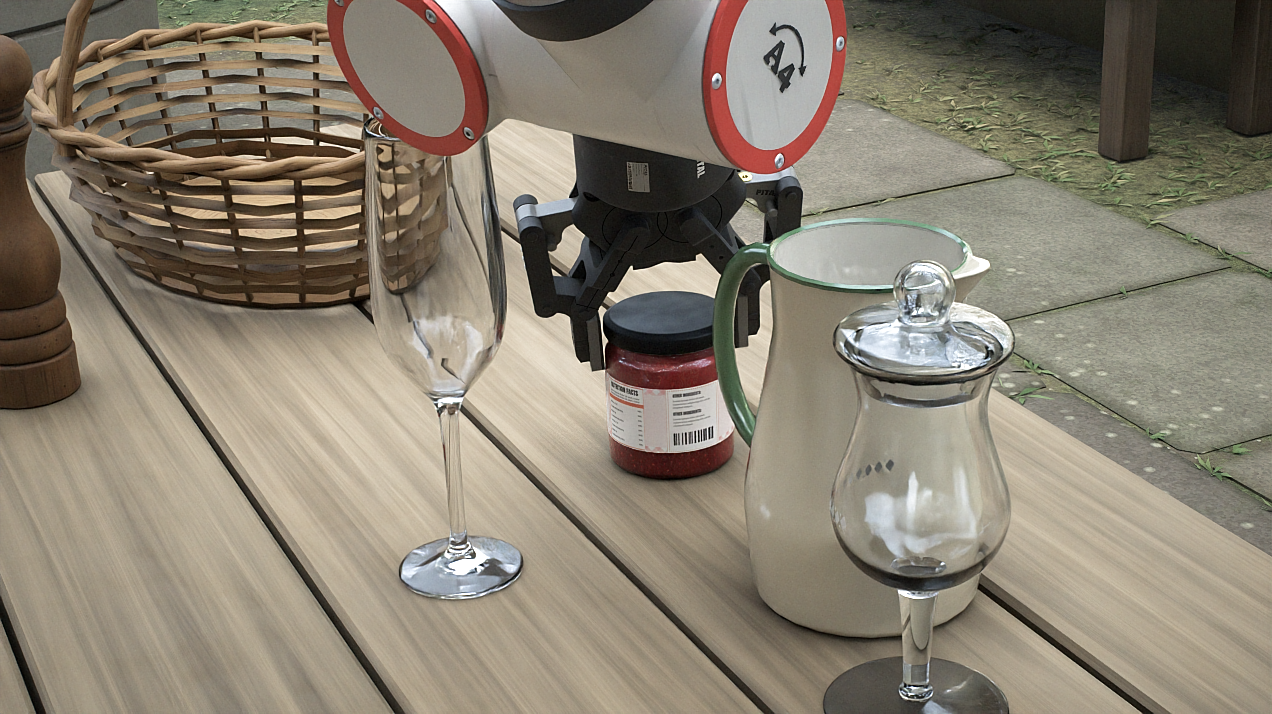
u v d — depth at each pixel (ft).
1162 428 9.050
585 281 3.197
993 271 10.937
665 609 2.964
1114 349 9.885
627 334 3.234
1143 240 11.308
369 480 3.356
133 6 12.187
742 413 3.035
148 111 4.783
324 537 3.174
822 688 2.720
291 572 3.072
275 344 3.923
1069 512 3.162
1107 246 11.238
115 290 4.246
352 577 3.051
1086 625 2.845
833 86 2.376
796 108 2.328
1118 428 9.055
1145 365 9.693
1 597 3.051
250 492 3.361
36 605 3.004
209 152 4.855
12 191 3.569
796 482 2.770
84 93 4.647
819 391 2.723
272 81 4.852
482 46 2.408
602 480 3.325
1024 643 2.807
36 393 3.671
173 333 3.996
